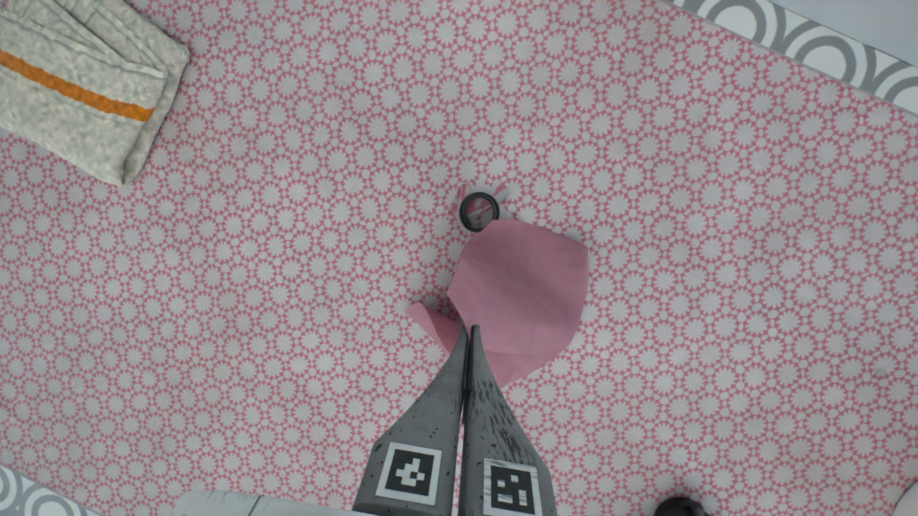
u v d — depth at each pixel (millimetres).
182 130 465
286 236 467
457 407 146
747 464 449
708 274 434
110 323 495
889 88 404
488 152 439
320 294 470
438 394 150
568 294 432
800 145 415
